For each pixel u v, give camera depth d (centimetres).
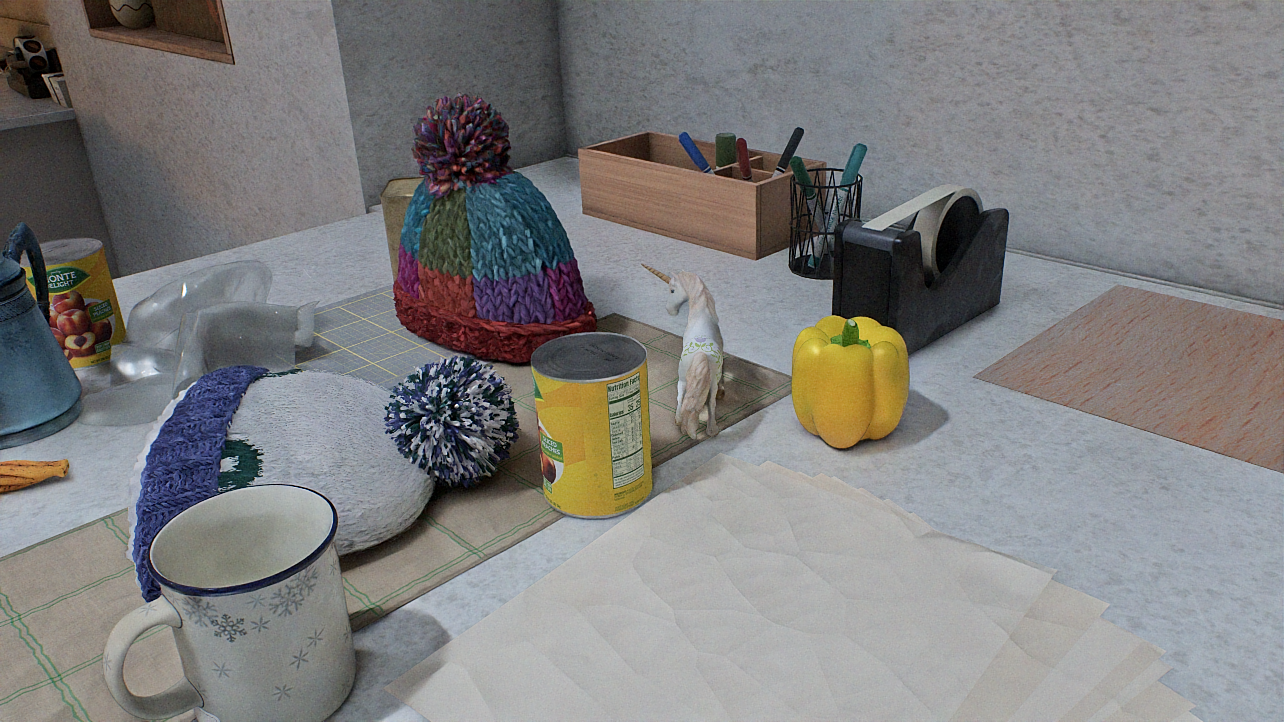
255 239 169.4
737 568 61.6
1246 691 51.6
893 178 119.7
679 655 54.9
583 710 51.5
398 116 138.8
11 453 79.7
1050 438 74.9
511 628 57.4
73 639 58.9
